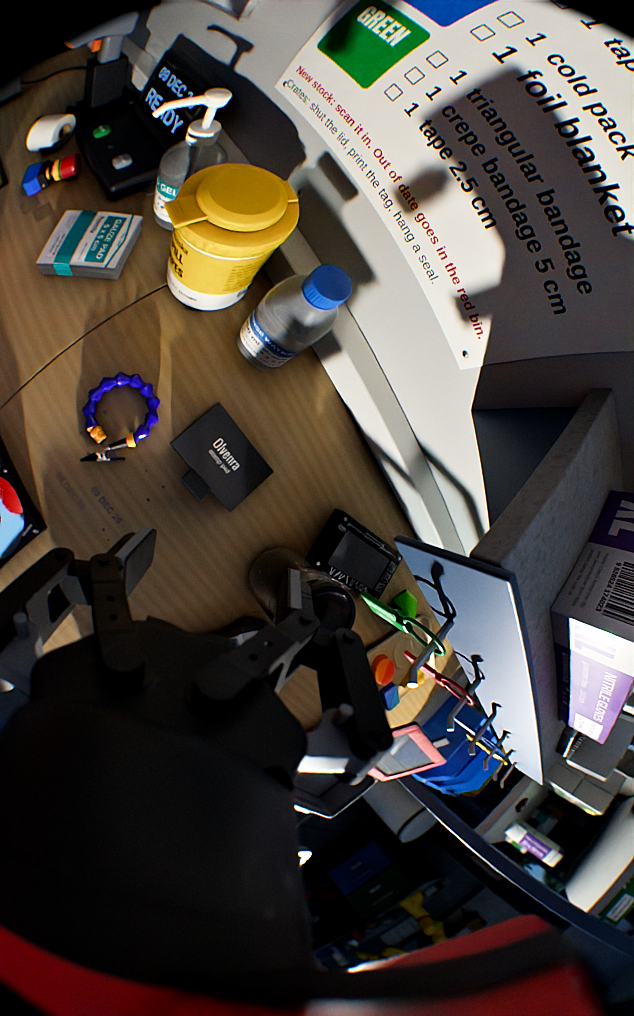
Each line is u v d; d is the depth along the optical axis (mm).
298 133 156
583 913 202
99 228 181
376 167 162
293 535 437
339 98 103
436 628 647
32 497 249
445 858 1850
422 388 358
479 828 487
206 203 150
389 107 100
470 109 77
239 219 168
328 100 108
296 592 149
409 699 660
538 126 66
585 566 179
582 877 412
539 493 150
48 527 266
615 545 174
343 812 2071
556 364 215
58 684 57
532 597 155
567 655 191
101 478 293
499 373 267
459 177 136
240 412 363
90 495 289
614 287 130
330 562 445
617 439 205
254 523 404
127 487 312
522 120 67
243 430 371
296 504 429
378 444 442
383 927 1419
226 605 405
